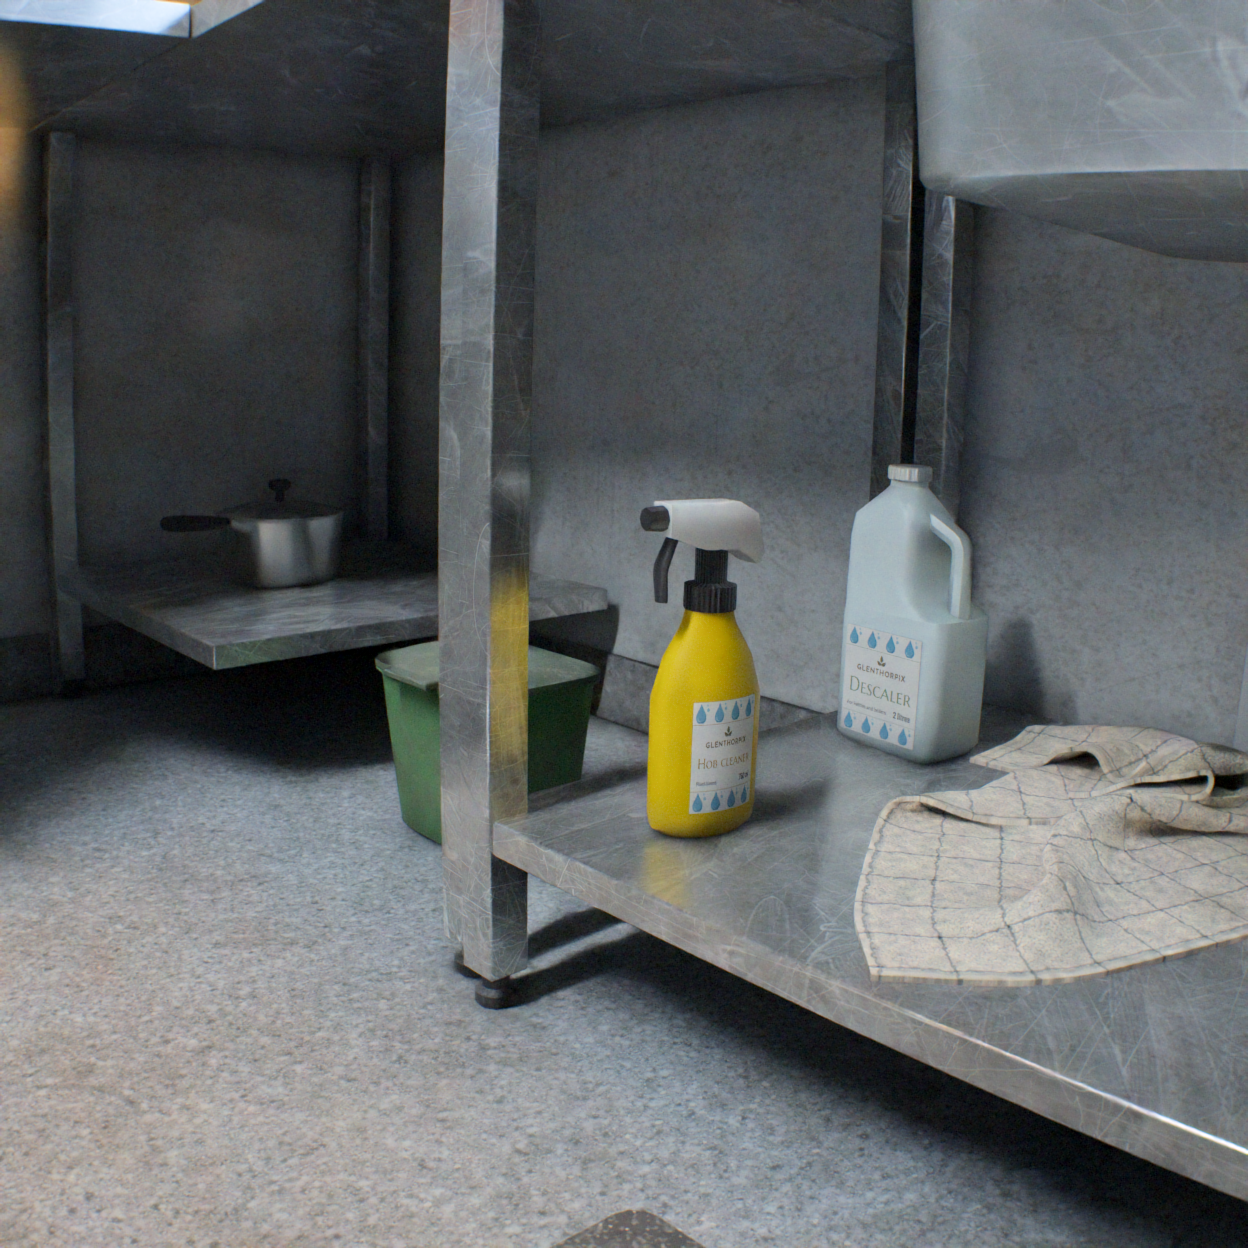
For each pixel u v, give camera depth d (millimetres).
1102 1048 632
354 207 2050
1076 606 1258
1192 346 1125
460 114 896
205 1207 716
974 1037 648
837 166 1402
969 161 637
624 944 1120
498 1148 806
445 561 977
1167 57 543
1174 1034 643
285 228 1970
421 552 2017
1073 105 585
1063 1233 715
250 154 1898
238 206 1903
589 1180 775
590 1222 732
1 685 1767
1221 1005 672
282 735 1690
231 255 1914
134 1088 838
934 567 1127
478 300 875
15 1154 741
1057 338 1232
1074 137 589
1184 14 531
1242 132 524
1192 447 1141
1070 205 703
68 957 1024
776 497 1541
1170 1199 742
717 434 1599
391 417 2157
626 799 1007
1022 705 1321
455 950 1094
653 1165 794
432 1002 1000
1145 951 736
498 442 890
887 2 1057
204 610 1528
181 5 1162
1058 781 1033
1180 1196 744
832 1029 976
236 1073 872
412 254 2054
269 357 1998
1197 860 880
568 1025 974
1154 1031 647
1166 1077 600
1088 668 1257
